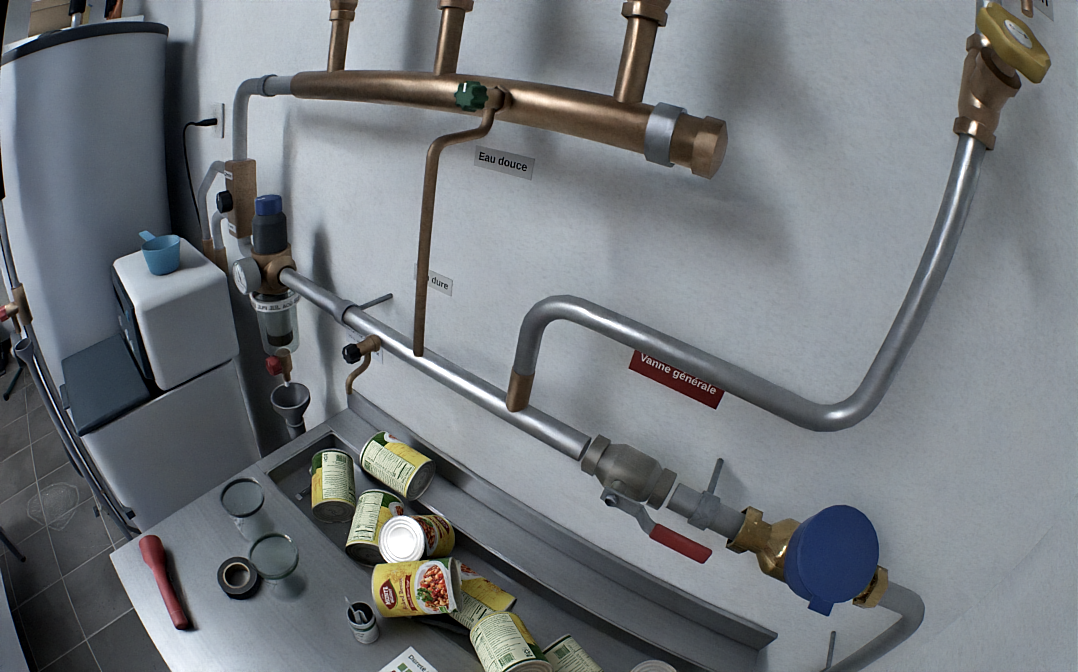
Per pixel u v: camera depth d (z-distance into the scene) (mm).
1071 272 153
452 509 673
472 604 513
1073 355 165
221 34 693
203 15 721
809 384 360
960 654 241
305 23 540
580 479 568
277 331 705
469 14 403
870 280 297
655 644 506
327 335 795
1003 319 220
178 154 1026
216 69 744
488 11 391
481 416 629
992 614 226
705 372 321
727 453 435
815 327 341
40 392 660
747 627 485
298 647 421
